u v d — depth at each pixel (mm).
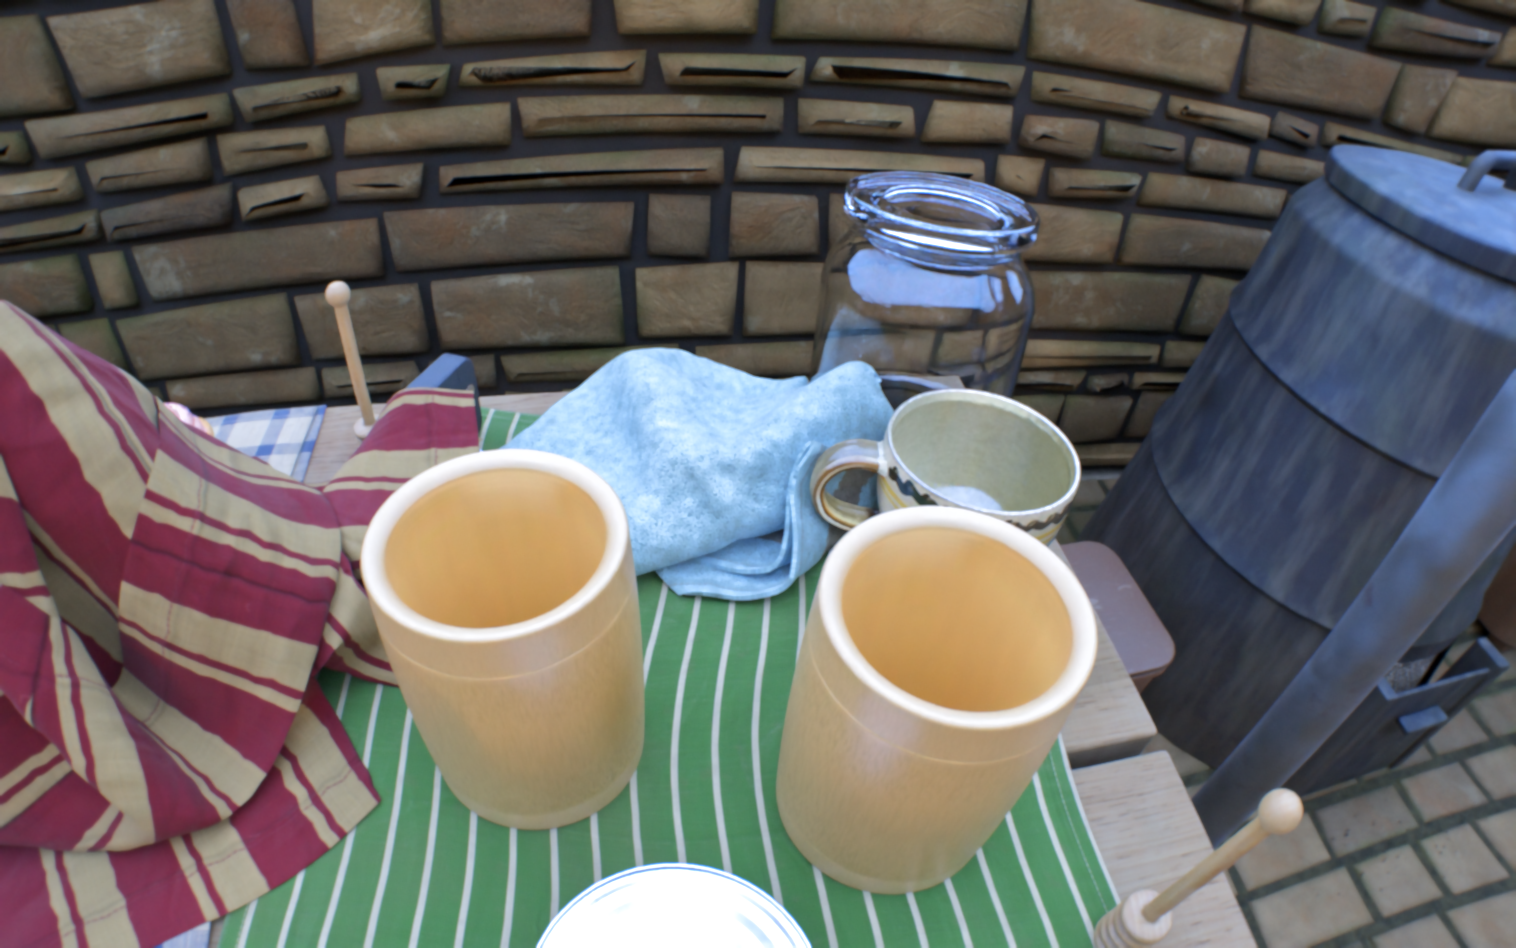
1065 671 208
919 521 248
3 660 207
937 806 216
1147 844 279
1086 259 1279
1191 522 1060
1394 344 764
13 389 211
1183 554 1084
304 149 989
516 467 264
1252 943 244
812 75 1047
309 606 290
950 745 197
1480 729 1128
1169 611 1111
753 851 278
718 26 970
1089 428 1543
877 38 1015
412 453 371
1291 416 901
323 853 261
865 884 261
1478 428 331
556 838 279
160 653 263
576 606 217
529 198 1121
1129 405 1518
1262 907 924
